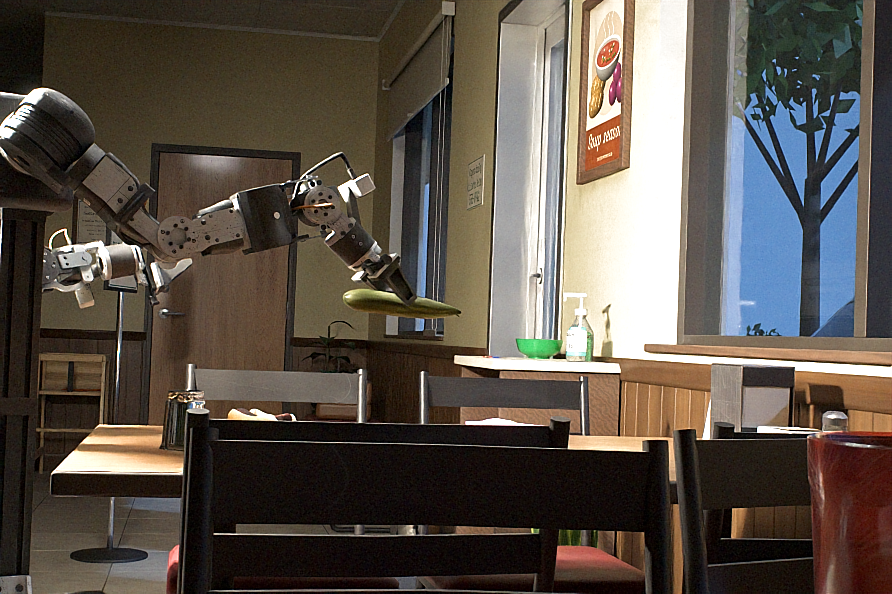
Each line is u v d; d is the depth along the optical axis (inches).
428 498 40.65
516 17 190.66
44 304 316.38
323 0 297.50
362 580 92.10
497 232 193.30
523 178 194.22
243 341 325.01
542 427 51.51
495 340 192.90
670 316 126.80
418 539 50.63
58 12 317.79
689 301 125.33
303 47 329.60
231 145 325.68
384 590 39.62
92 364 309.46
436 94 241.21
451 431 50.26
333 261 329.92
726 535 82.32
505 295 193.33
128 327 320.02
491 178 197.98
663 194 126.92
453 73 231.82
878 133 91.76
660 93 127.08
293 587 90.79
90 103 319.41
